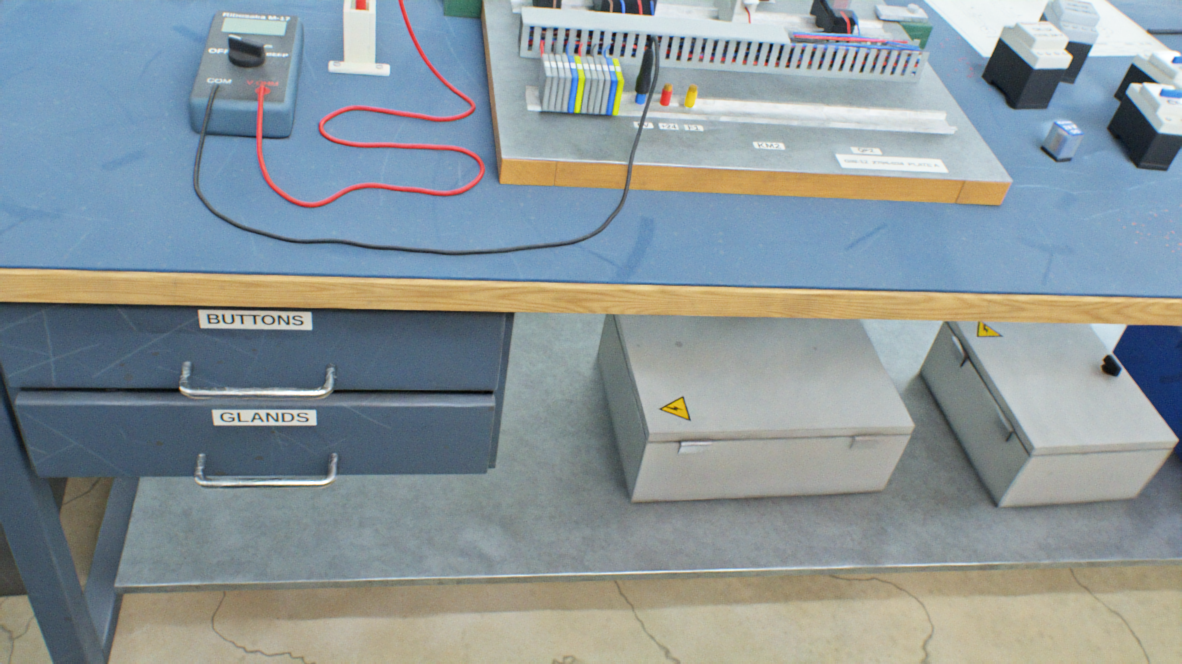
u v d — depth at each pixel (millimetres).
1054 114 1211
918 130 1074
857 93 1118
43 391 925
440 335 918
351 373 936
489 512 1491
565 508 1515
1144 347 1859
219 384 925
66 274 799
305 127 981
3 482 1001
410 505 1481
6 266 792
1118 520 1648
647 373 1525
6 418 946
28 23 1048
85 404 922
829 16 1189
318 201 901
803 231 968
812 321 1665
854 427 1503
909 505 1611
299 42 1031
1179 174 1147
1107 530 1629
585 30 1063
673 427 1453
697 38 1084
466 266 864
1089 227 1041
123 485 1461
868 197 1021
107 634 1301
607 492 1548
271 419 962
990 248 990
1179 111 1118
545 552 1454
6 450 973
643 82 1004
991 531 1595
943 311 944
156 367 903
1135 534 1631
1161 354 1814
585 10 1171
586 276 876
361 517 1455
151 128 946
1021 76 1190
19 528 1048
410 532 1448
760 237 952
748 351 1591
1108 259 1004
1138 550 1608
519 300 873
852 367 1597
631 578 1458
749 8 1149
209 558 1375
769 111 1061
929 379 1810
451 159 975
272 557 1389
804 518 1563
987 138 1147
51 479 1562
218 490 1455
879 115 1087
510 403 1653
